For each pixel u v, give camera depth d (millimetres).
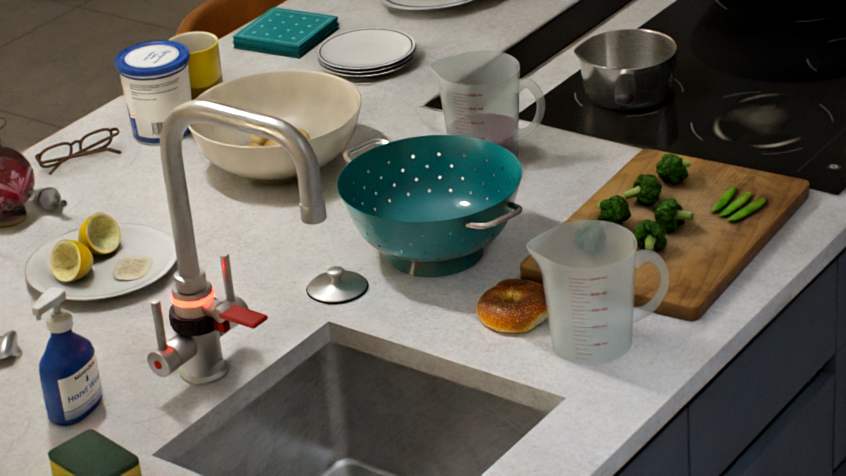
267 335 2608
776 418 2838
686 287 2584
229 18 3822
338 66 3228
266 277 2734
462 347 2547
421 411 2601
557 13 3405
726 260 2633
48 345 2440
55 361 2429
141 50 3099
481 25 3390
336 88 3038
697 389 2471
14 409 2508
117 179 3016
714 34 3275
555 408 2416
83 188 3000
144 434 2438
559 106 3097
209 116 2314
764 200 2747
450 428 2582
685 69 3173
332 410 2680
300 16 3429
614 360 2494
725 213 2725
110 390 2527
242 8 3835
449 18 3425
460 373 2523
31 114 5404
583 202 2842
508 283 2625
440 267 2698
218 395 2498
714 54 3211
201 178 2997
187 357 2487
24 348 2629
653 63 3151
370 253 2767
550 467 2316
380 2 3508
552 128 3045
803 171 2859
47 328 2431
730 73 3148
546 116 3072
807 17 3303
